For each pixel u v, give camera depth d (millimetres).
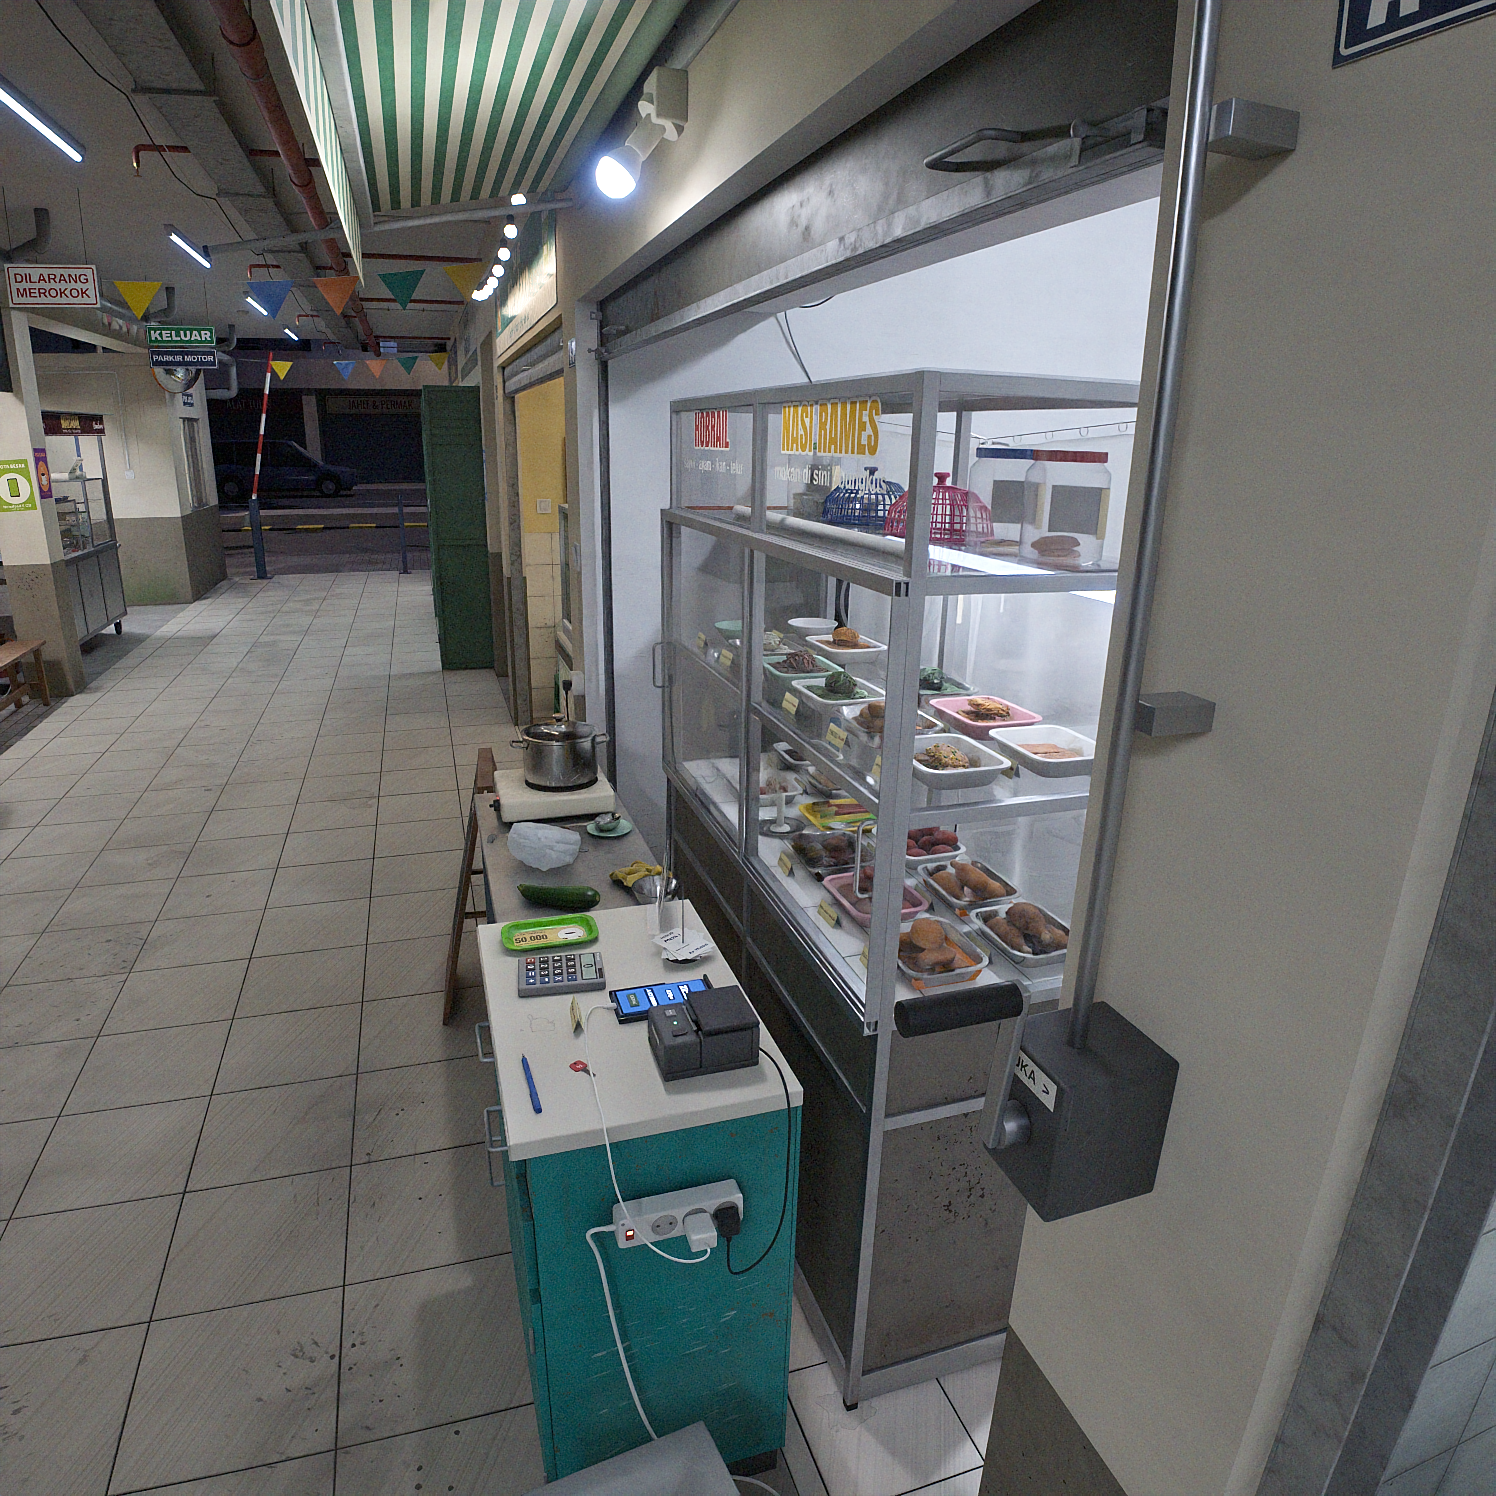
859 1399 1824
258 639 8693
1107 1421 795
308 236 2482
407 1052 2905
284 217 4822
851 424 1484
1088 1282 811
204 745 5715
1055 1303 861
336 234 2502
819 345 3131
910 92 1056
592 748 2610
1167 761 680
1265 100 544
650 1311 1484
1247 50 551
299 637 8798
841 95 1092
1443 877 521
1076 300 3362
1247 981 623
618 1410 1530
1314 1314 622
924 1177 1698
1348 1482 675
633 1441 1563
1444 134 447
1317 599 550
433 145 1993
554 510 6032
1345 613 533
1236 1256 645
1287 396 555
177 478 10175
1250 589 596
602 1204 1391
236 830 4497
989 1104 696
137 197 4715
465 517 7326
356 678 7345
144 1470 1649
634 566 3162
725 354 3047
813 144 1284
